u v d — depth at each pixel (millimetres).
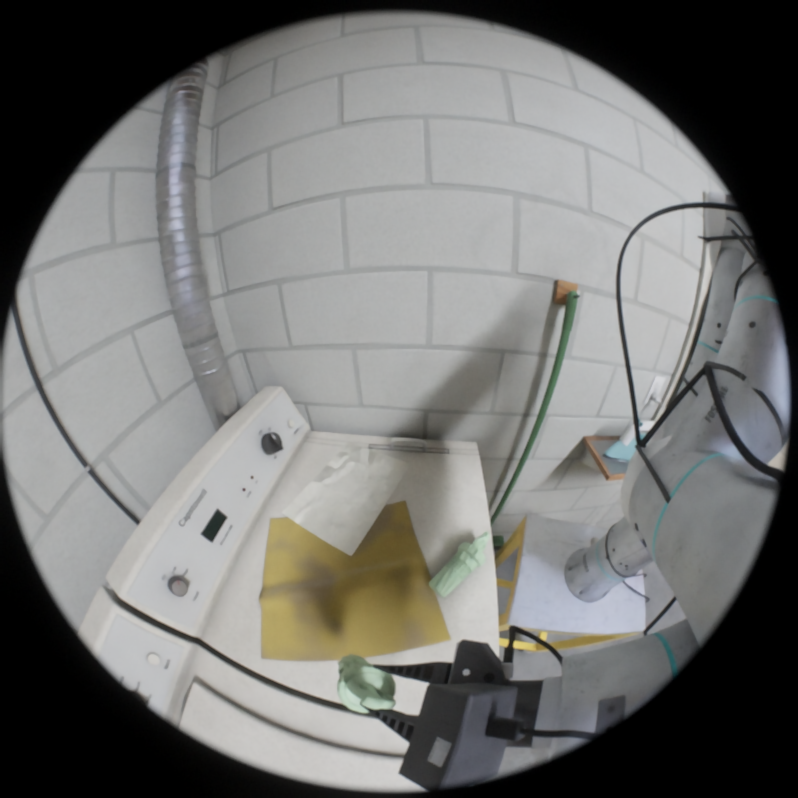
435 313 538
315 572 372
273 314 589
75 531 123
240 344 656
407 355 609
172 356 423
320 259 495
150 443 364
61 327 123
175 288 342
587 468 744
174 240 288
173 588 203
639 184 213
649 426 462
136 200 184
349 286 527
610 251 354
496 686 59
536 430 618
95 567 137
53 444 117
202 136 234
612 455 539
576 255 390
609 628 222
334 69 171
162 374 398
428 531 455
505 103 204
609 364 516
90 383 208
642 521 101
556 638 611
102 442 235
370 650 246
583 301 446
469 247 440
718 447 60
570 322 437
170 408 428
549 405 623
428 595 334
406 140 310
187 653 150
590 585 305
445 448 676
